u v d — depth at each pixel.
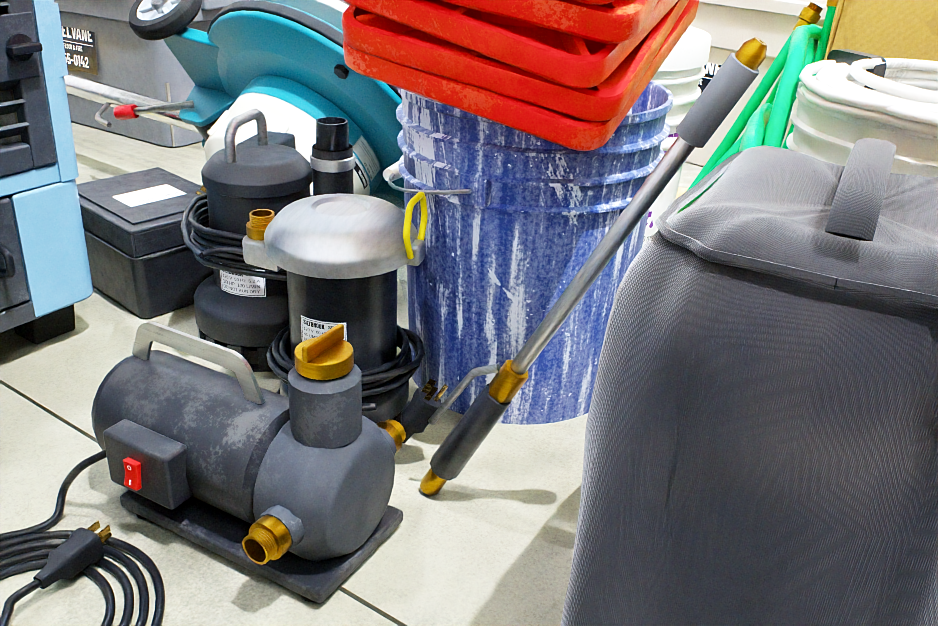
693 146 0.624
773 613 0.512
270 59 1.264
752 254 0.465
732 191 0.541
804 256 0.460
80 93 1.661
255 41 1.255
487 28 0.711
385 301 0.906
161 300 1.188
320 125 0.988
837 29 1.381
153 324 0.797
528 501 0.877
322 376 0.687
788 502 0.474
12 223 0.993
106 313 1.199
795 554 0.486
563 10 0.671
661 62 0.827
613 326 0.517
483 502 0.872
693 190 0.559
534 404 0.988
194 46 1.373
